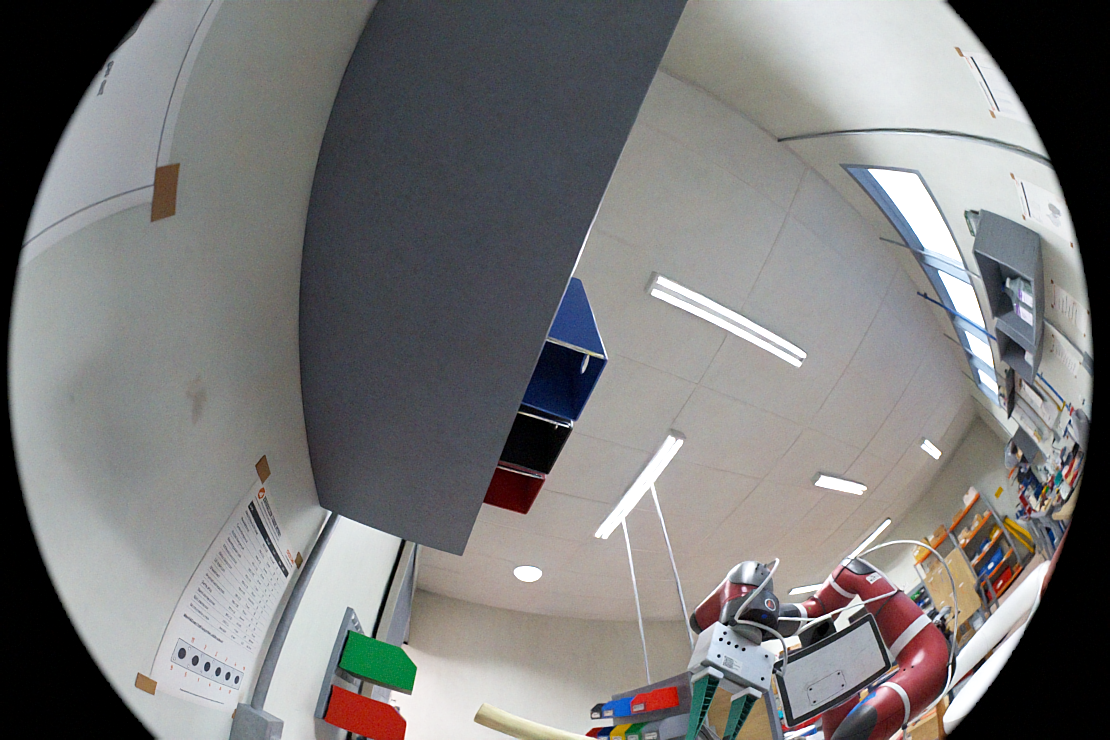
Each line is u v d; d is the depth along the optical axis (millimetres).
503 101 186
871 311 1675
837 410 2097
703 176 1391
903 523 3403
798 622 464
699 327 1793
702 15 596
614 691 2924
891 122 487
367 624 873
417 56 162
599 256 1618
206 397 158
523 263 247
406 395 306
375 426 327
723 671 268
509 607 3667
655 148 1340
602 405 2054
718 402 2043
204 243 121
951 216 576
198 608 118
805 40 440
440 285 255
